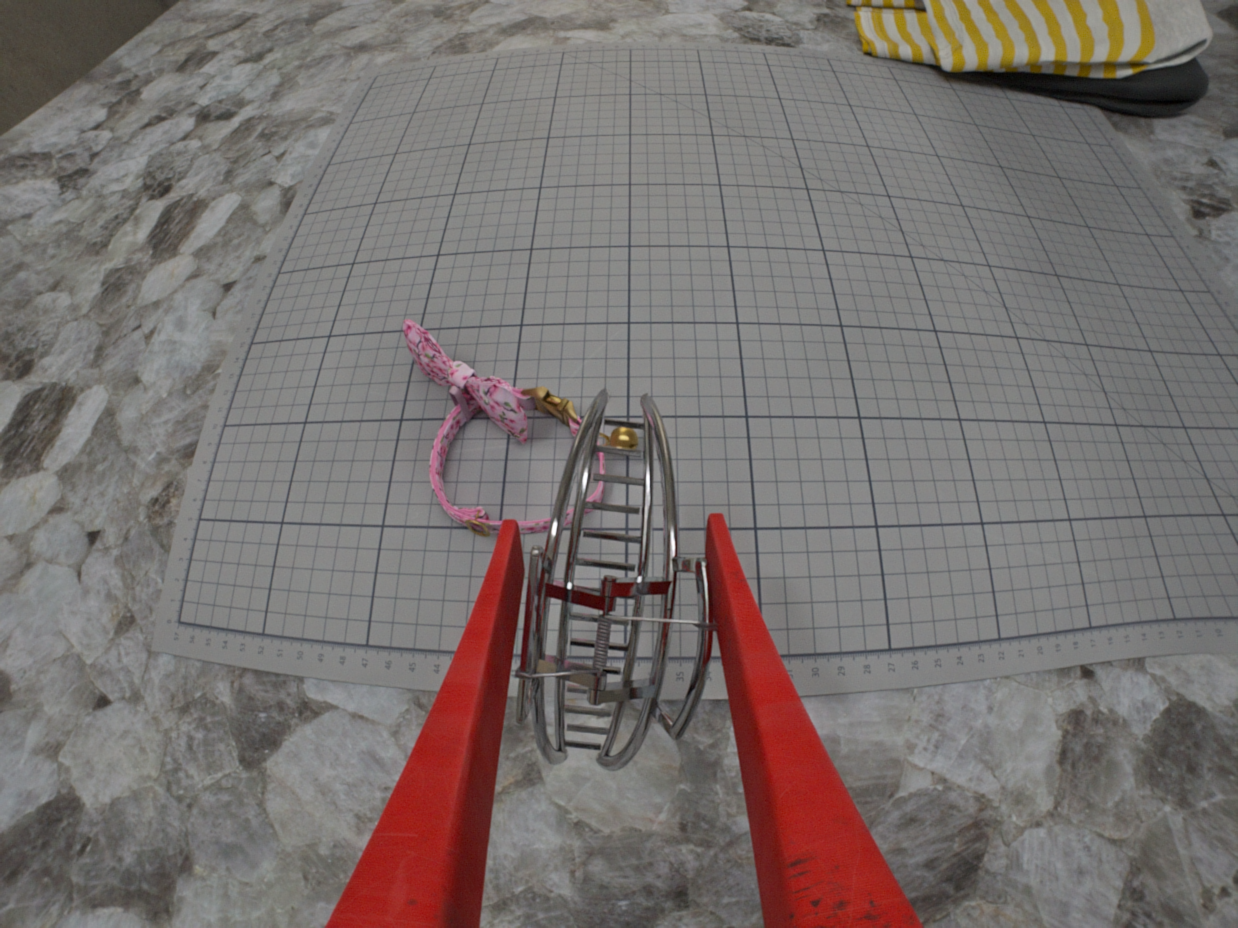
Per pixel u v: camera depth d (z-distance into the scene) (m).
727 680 0.118
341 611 0.243
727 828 0.205
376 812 0.210
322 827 0.207
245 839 0.203
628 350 0.290
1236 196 0.343
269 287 0.324
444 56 0.435
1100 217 0.331
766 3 0.463
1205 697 0.208
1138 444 0.258
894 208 0.329
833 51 0.420
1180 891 0.181
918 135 0.363
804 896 0.065
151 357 0.314
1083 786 0.197
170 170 0.405
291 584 0.248
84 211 0.394
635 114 0.373
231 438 0.281
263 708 0.228
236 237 0.353
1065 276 0.307
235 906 0.192
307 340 0.304
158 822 0.205
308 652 0.235
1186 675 0.212
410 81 0.415
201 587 0.248
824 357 0.285
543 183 0.345
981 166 0.350
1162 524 0.239
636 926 0.190
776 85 0.388
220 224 0.362
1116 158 0.360
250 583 0.249
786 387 0.279
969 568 0.238
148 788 0.211
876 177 0.342
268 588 0.248
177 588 0.248
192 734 0.222
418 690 0.231
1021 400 0.271
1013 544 0.241
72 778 0.213
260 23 0.524
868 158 0.350
